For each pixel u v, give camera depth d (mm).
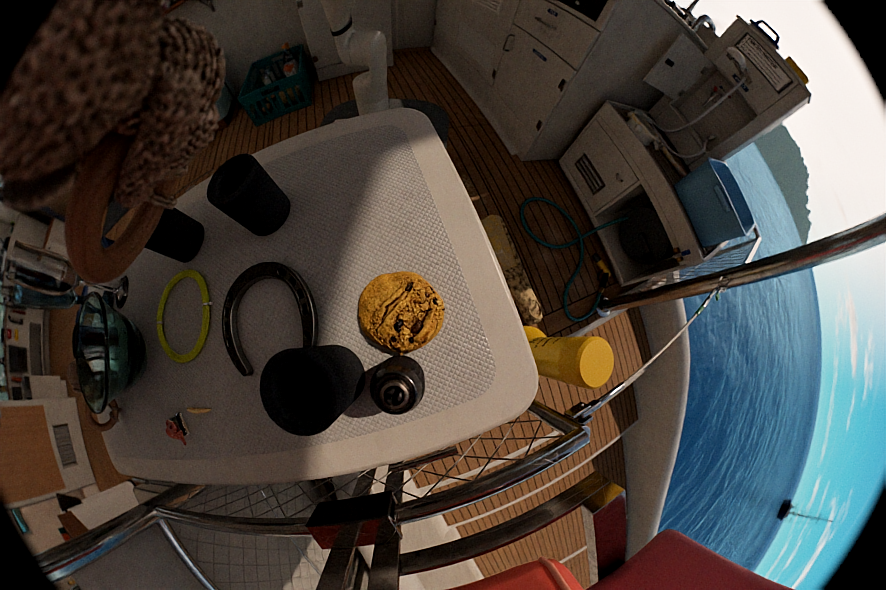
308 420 123
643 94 564
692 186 464
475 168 979
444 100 1070
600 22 284
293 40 808
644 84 504
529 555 1233
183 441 139
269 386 118
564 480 1422
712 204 413
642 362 1156
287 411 123
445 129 645
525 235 936
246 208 157
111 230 678
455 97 1086
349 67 1026
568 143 923
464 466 956
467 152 996
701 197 445
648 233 734
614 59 410
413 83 1087
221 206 138
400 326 189
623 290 946
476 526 1290
